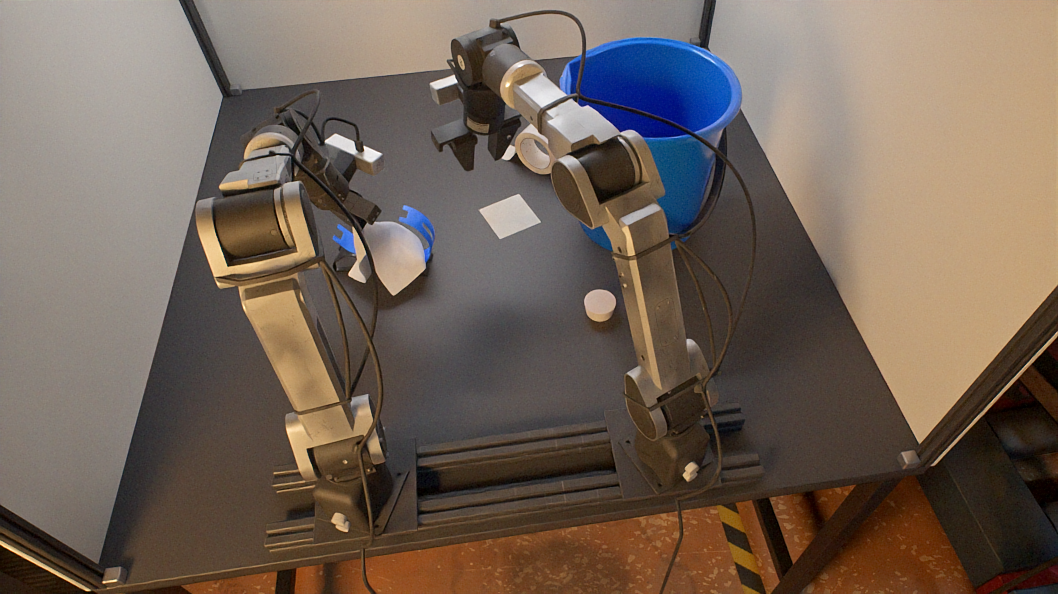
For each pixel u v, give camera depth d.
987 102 0.739
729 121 0.982
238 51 1.448
